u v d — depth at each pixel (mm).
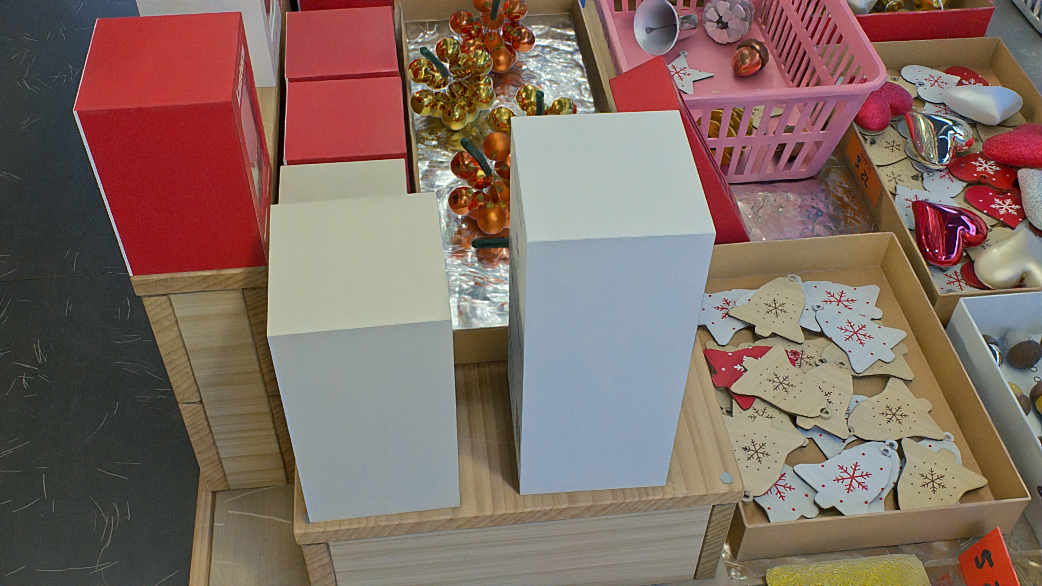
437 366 500
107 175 515
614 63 936
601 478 588
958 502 702
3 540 1752
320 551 594
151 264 559
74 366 2001
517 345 551
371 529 582
